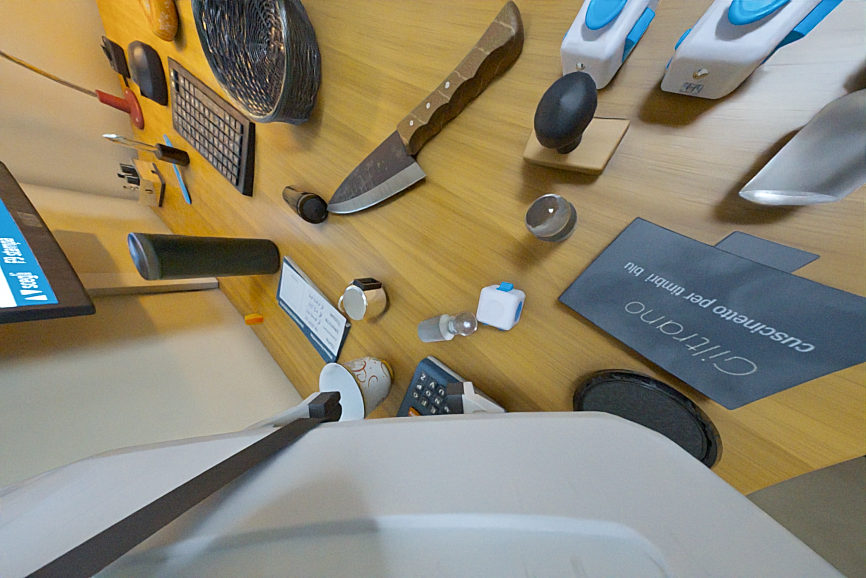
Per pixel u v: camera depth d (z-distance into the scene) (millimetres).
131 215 836
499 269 233
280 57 367
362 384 277
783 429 159
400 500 57
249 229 536
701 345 155
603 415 82
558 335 212
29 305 365
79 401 414
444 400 259
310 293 421
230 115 463
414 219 282
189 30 505
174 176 723
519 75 203
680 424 165
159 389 452
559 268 204
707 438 159
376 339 354
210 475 67
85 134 801
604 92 176
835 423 150
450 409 122
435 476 62
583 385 190
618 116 173
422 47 247
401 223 294
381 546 51
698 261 151
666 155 164
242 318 639
